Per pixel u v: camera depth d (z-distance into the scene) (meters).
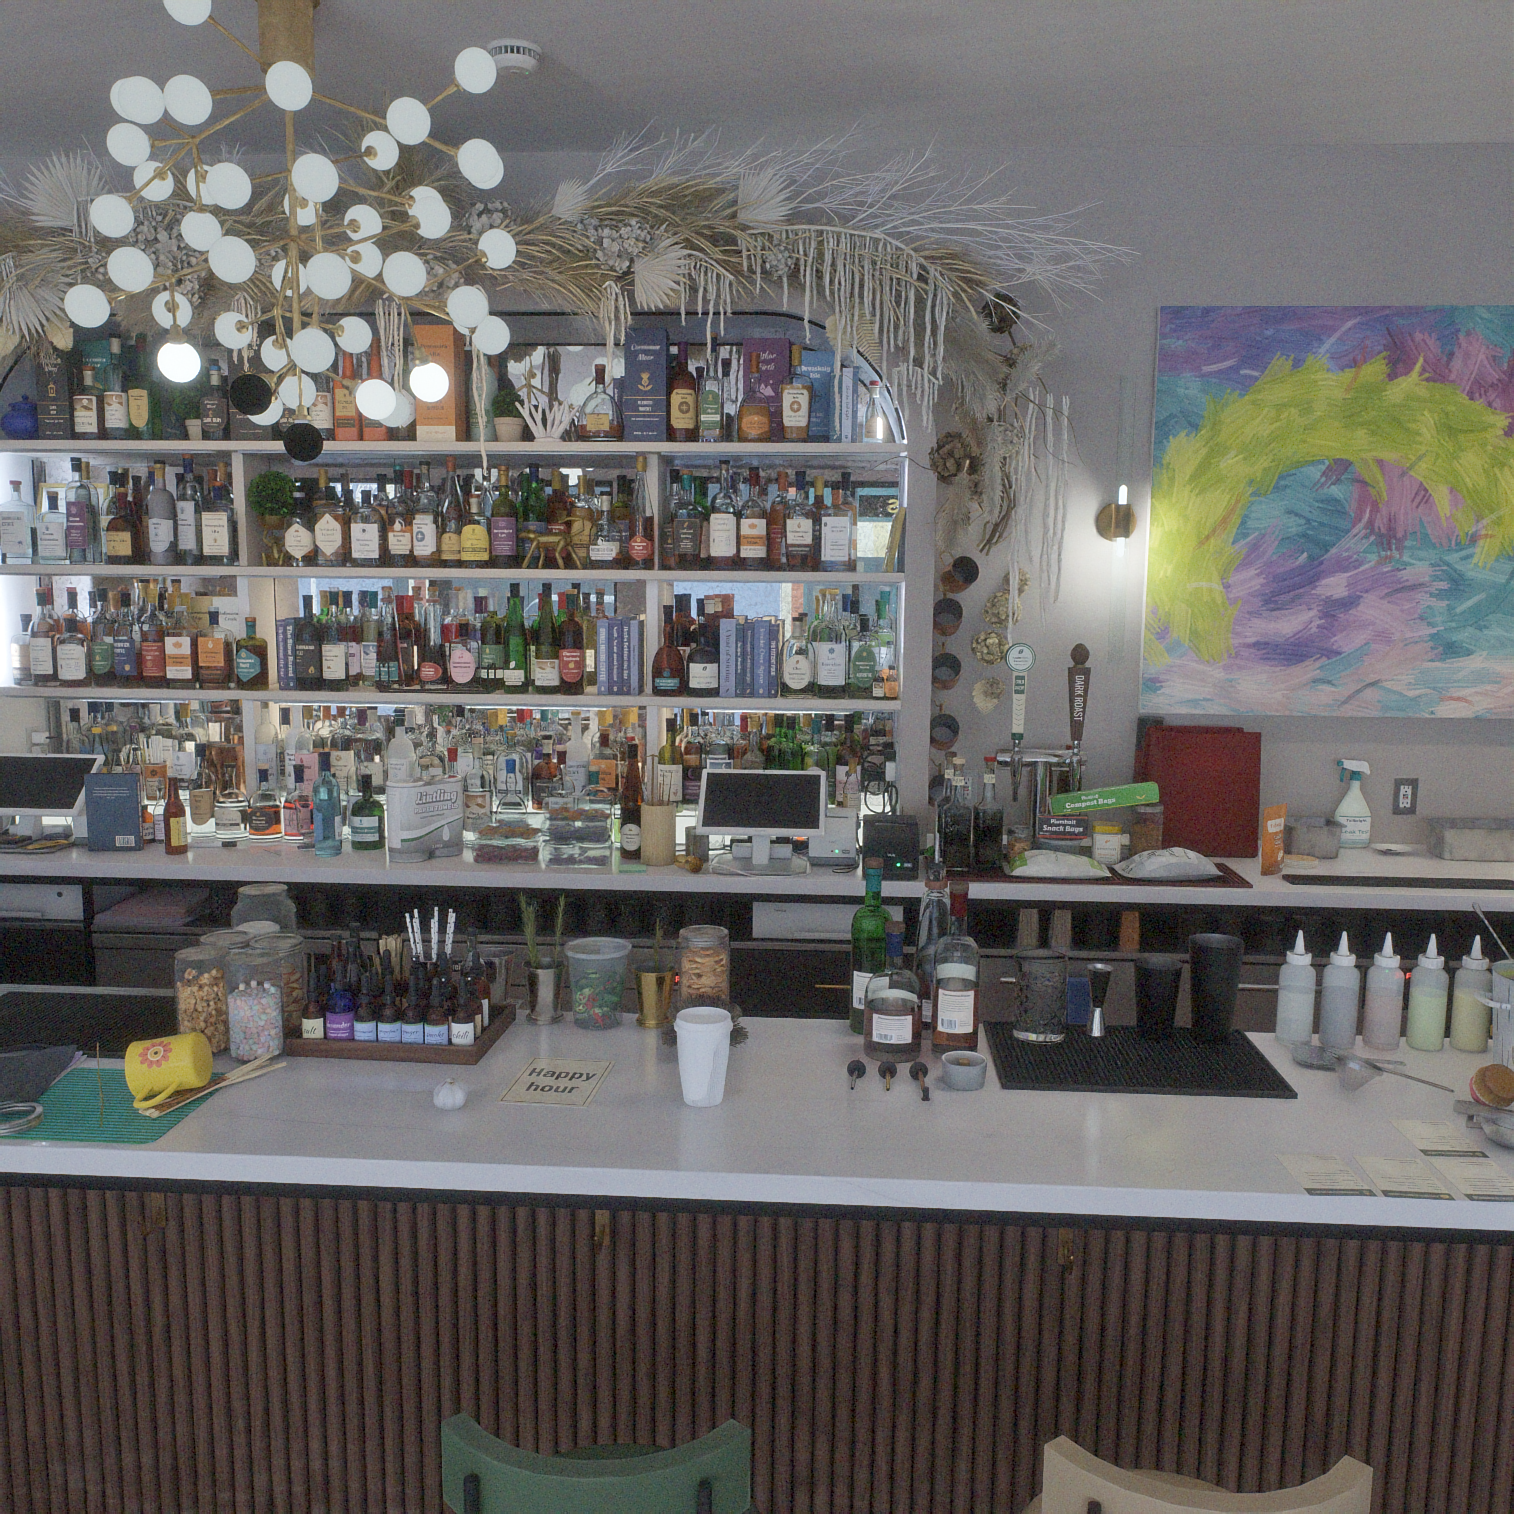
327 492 3.981
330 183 2.648
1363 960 3.568
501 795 4.099
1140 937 3.657
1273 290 3.983
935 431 3.811
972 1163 1.868
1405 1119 2.035
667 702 3.972
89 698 4.103
